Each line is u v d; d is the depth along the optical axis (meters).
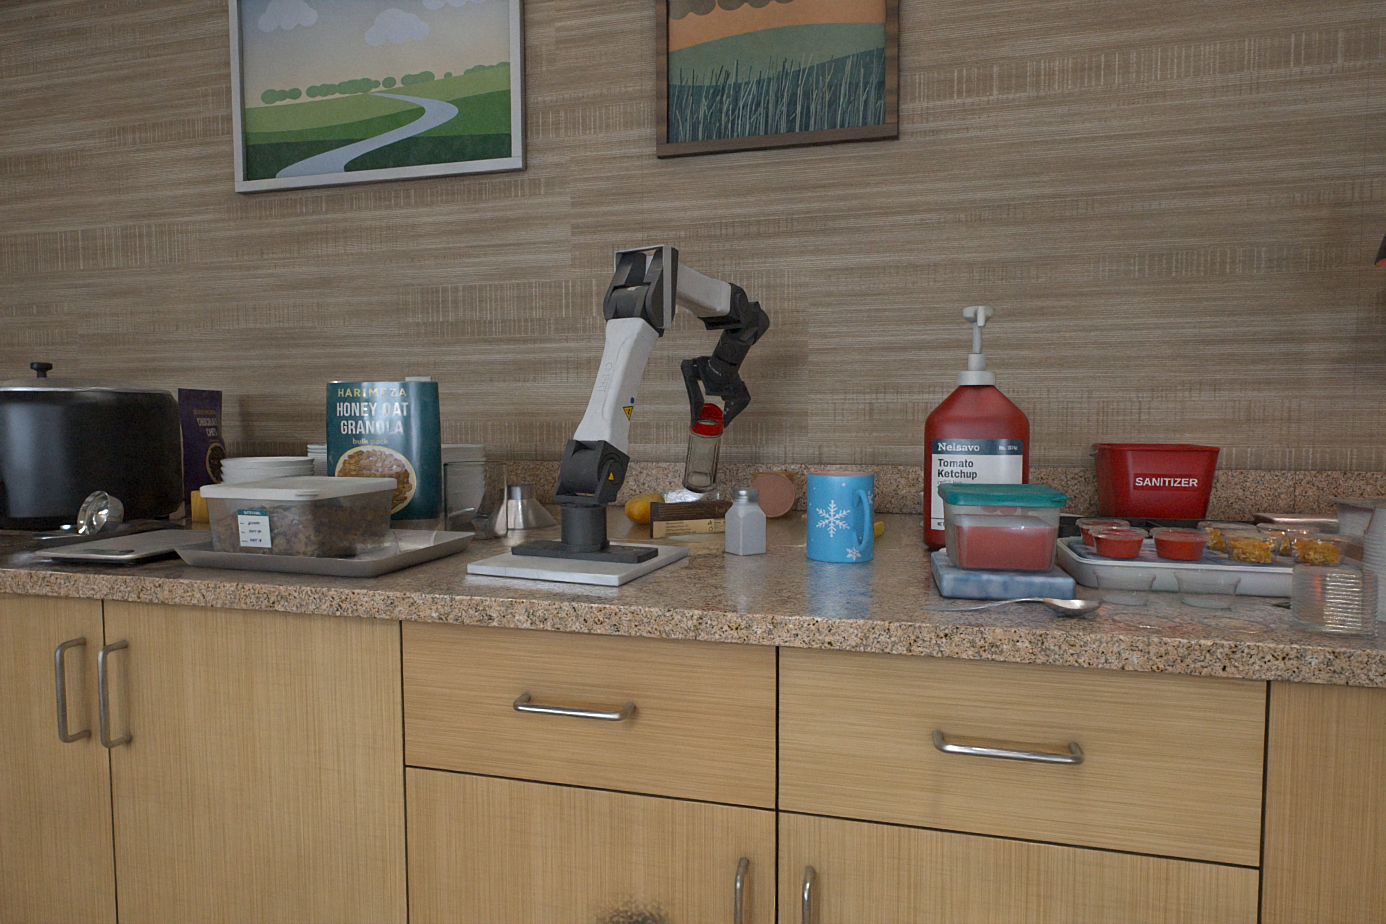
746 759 0.838
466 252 1.833
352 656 0.951
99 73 2.059
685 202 1.701
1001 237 1.551
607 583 0.932
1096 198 1.506
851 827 0.815
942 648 0.758
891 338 1.613
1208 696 0.727
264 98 1.930
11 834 1.104
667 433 1.740
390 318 1.891
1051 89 1.515
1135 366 1.506
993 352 1.567
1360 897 0.707
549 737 0.893
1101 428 1.527
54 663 1.067
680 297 1.224
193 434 1.808
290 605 0.938
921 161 1.579
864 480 1.076
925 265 1.588
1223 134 1.449
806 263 1.646
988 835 0.786
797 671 0.819
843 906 0.822
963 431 1.128
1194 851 0.738
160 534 1.231
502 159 1.772
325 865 0.977
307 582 0.958
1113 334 1.512
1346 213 1.410
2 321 2.187
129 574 1.009
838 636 0.782
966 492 0.868
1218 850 0.733
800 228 1.644
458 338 1.850
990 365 1.569
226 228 1.990
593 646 0.874
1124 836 0.752
